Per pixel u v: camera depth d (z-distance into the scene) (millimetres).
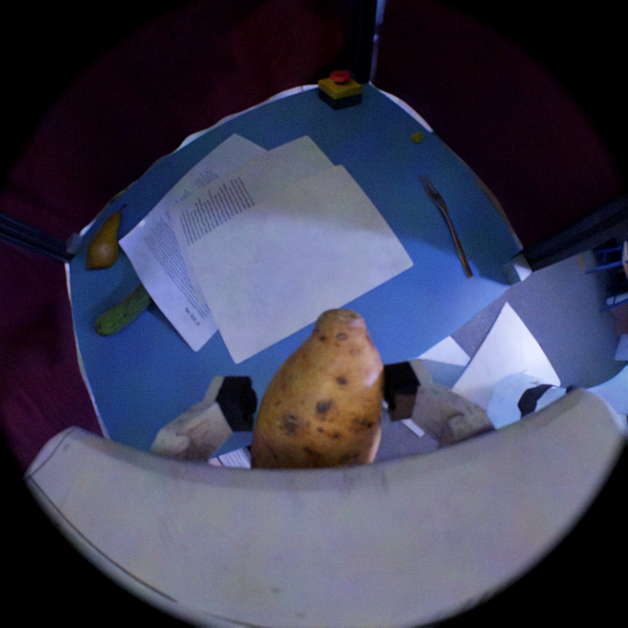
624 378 107
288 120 389
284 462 73
